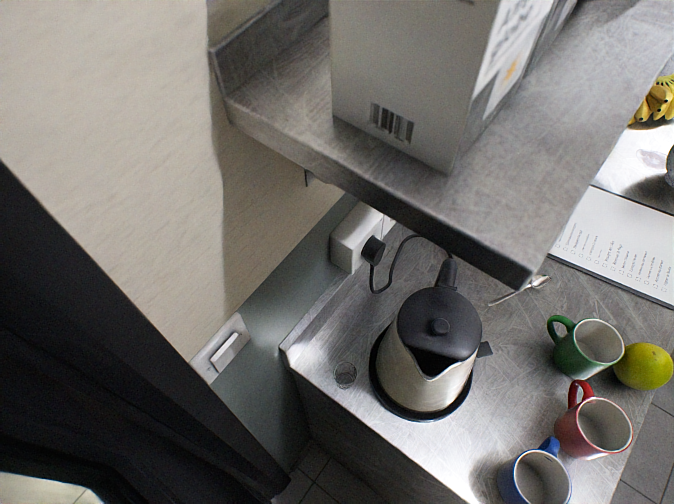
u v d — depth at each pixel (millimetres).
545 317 904
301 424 1318
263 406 913
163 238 400
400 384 735
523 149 335
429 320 662
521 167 327
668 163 1021
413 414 798
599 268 952
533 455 721
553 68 377
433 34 253
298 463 1580
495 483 762
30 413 312
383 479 1146
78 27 253
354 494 1561
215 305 538
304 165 361
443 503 876
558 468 699
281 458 1335
